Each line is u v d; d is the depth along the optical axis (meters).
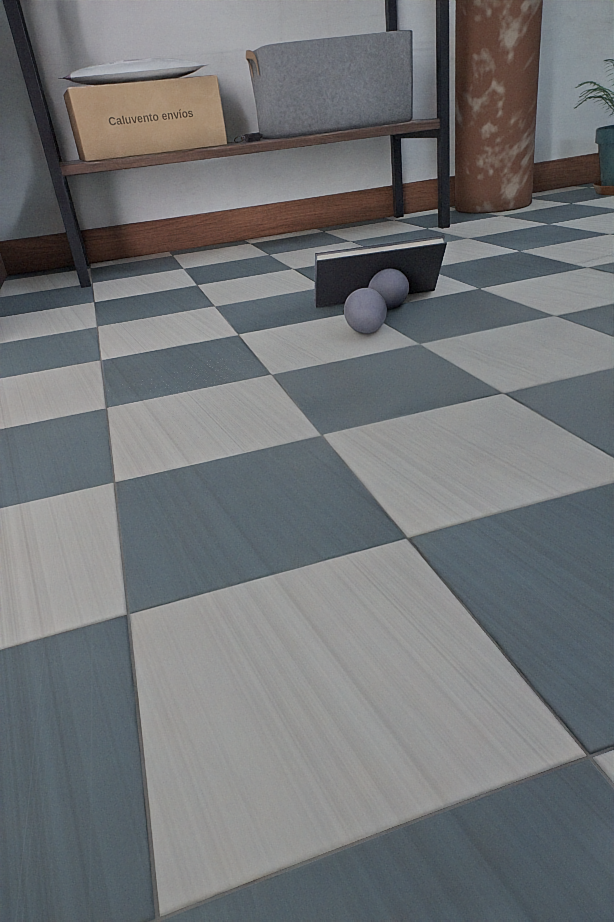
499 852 0.284
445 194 1.607
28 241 1.662
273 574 0.473
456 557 0.466
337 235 1.722
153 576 0.483
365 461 0.606
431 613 0.418
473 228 1.599
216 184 1.746
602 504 0.506
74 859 0.301
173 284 1.391
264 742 0.345
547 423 0.636
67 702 0.384
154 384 0.853
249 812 0.311
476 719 0.344
